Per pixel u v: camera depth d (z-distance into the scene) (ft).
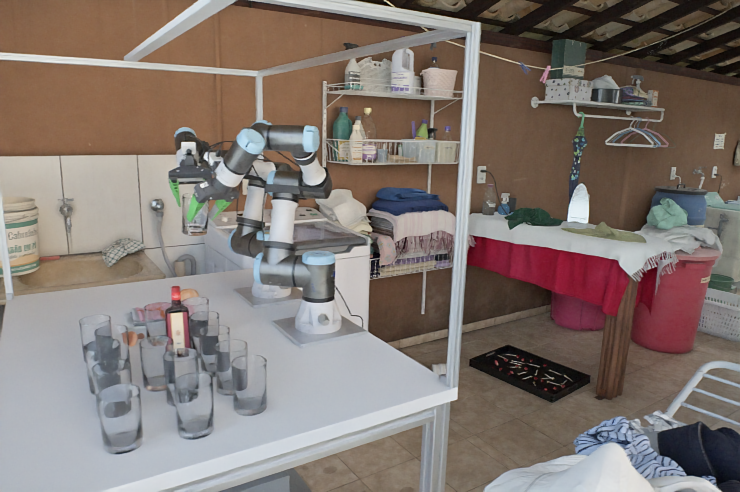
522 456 7.942
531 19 11.702
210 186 4.237
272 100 9.150
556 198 13.788
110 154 7.935
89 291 5.800
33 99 7.264
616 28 13.475
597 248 9.222
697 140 17.182
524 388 10.009
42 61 5.246
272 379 3.882
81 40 7.440
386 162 10.063
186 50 8.234
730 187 19.118
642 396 9.864
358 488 7.140
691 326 11.718
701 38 14.913
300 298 5.663
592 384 10.318
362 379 3.921
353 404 3.557
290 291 5.801
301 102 9.447
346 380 3.898
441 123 11.253
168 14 7.991
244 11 8.598
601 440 2.249
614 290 9.011
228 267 7.797
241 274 6.648
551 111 13.051
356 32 9.765
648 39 14.830
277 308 5.425
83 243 7.938
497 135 12.207
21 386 3.646
